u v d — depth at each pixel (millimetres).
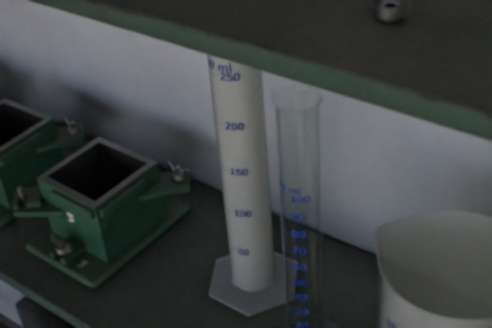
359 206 720
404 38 374
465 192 633
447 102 326
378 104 350
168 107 820
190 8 420
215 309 696
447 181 639
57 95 945
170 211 802
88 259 750
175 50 765
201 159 832
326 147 706
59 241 740
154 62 795
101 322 692
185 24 404
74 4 450
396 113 635
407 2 377
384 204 698
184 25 403
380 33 380
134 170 775
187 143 833
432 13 395
